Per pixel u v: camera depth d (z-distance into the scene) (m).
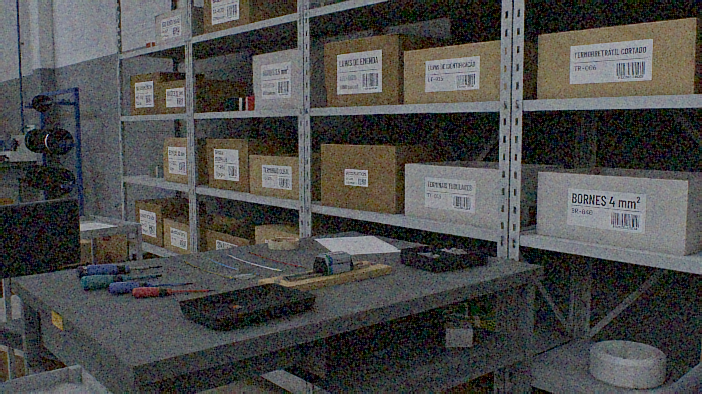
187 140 3.367
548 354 2.018
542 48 1.787
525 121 2.413
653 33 1.561
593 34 1.675
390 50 2.276
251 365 1.374
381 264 1.703
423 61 2.134
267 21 2.738
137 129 5.319
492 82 1.935
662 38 1.547
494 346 1.710
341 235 2.270
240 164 3.086
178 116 3.435
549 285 2.453
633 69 1.604
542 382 1.820
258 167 2.939
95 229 2.739
